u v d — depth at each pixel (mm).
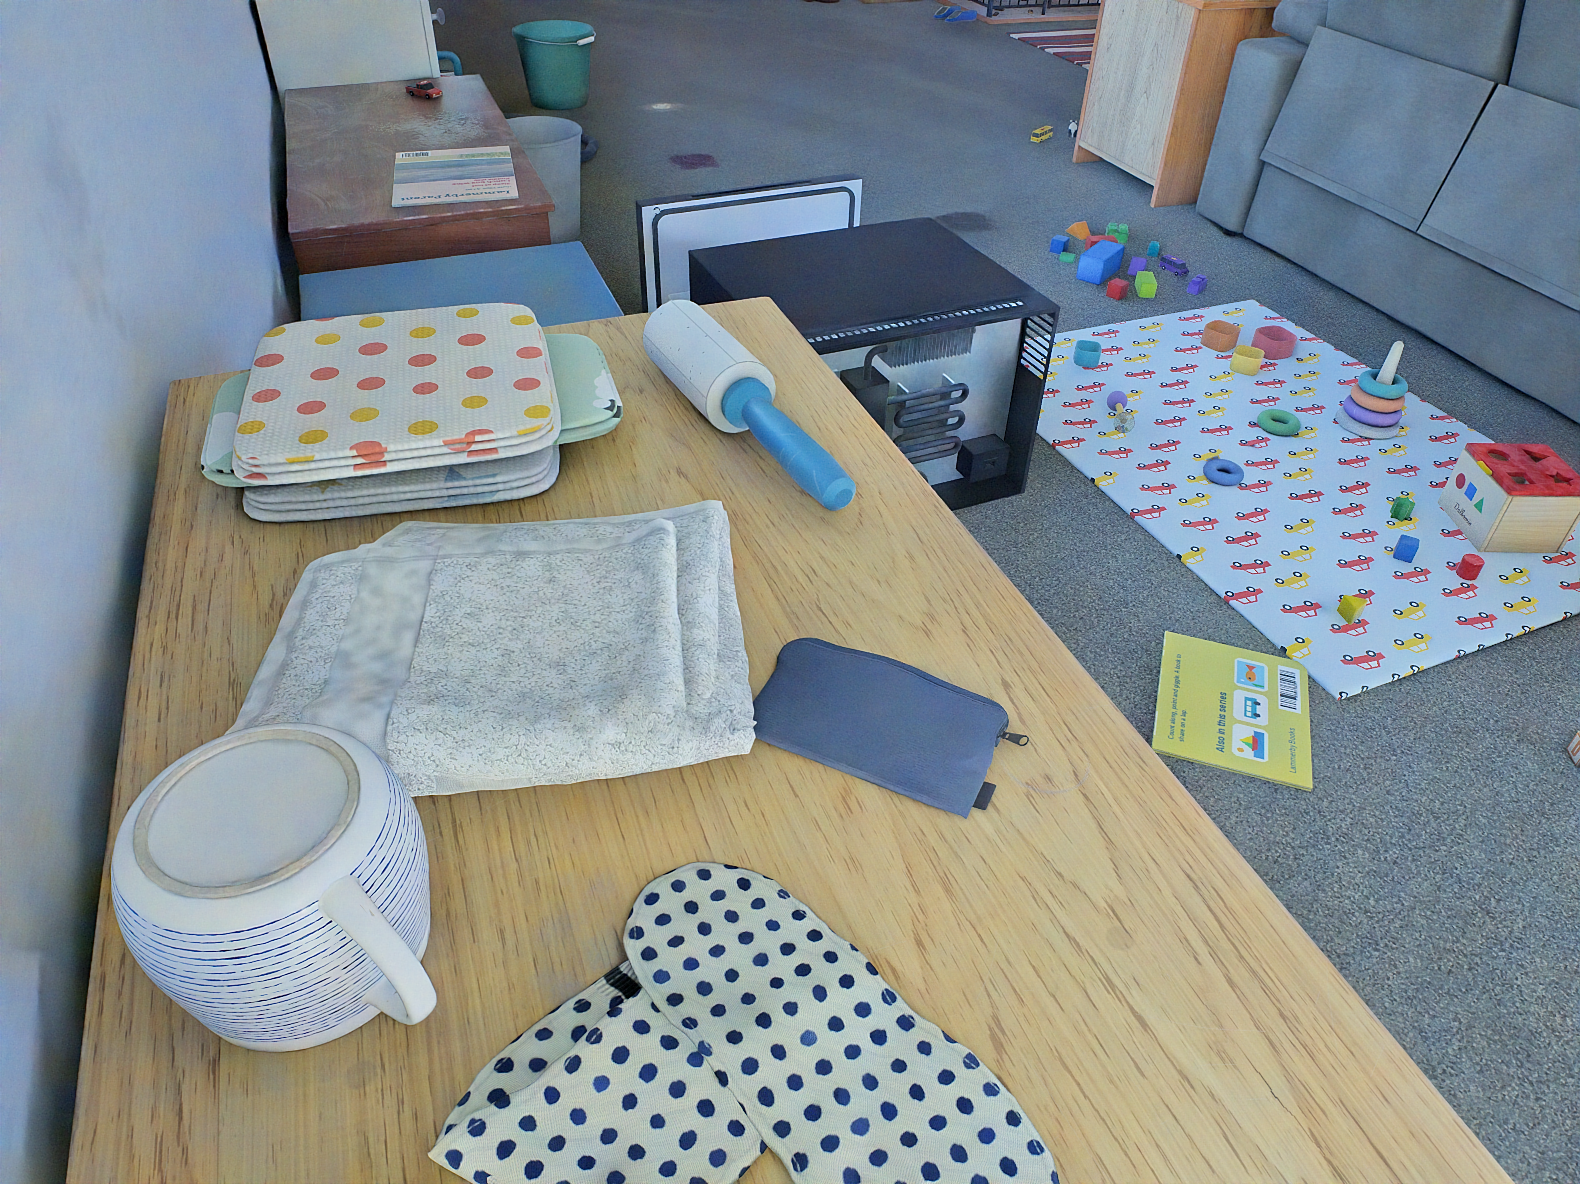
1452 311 2460
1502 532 1883
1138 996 382
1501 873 1373
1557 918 1321
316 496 583
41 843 402
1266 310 2688
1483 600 1803
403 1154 332
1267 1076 359
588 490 620
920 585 560
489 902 405
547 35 3946
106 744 495
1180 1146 341
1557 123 2177
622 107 3950
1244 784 1482
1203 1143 341
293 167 1935
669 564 502
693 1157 329
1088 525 1953
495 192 1838
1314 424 2255
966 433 1976
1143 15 3128
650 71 4365
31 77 594
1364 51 2572
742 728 452
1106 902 412
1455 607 1786
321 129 2115
